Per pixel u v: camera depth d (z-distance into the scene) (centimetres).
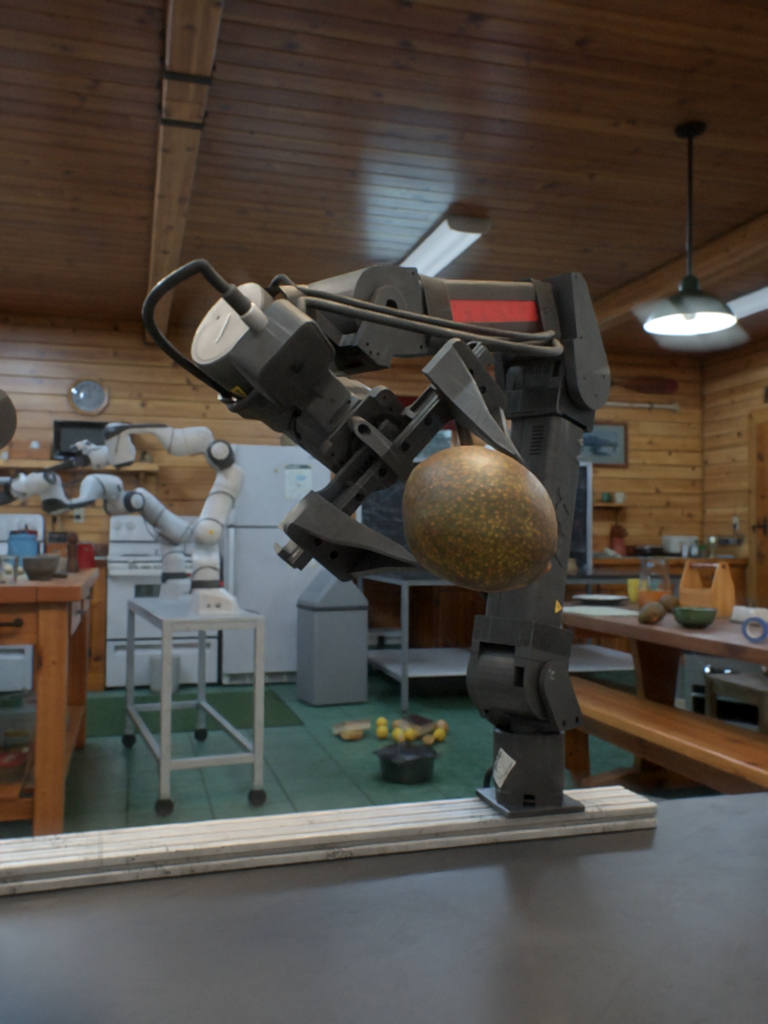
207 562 370.5
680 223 484.0
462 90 341.4
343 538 49.8
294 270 570.1
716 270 507.2
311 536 51.6
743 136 380.8
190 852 67.4
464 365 51.3
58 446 656.9
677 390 838.4
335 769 418.9
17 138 386.2
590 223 483.6
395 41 308.5
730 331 734.6
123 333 707.0
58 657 305.7
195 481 718.6
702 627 309.8
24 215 477.9
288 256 541.9
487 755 447.3
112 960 54.2
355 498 53.6
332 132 376.7
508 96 346.0
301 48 313.2
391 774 396.0
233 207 462.5
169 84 301.9
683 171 416.1
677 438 837.1
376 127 372.0
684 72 329.0
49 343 692.7
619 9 290.3
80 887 65.2
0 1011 48.6
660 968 53.5
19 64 326.4
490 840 74.3
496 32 303.0
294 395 52.4
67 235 508.3
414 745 408.7
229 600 370.3
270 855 69.2
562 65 323.8
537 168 412.4
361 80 334.4
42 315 689.8
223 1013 48.2
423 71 327.8
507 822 74.8
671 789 390.2
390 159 403.0
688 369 842.1
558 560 77.7
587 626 350.9
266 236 506.3
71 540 405.3
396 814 75.5
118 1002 49.4
